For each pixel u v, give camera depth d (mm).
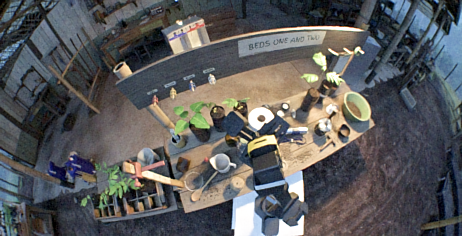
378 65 1479
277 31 530
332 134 899
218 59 578
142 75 494
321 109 989
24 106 1241
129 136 1706
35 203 1052
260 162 256
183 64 536
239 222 794
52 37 1019
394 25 3685
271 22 2774
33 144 1610
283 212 393
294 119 967
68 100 2381
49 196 1229
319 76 1951
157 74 523
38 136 1879
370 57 1321
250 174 832
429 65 1179
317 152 855
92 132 1799
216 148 915
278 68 2044
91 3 1095
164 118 820
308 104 899
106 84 2306
